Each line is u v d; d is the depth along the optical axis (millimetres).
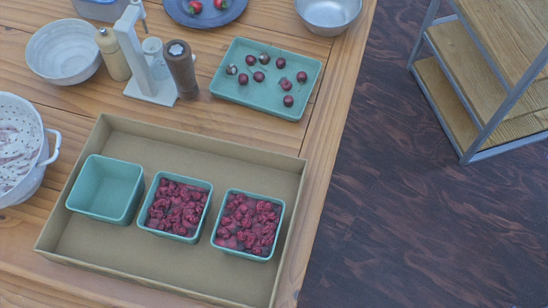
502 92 1582
